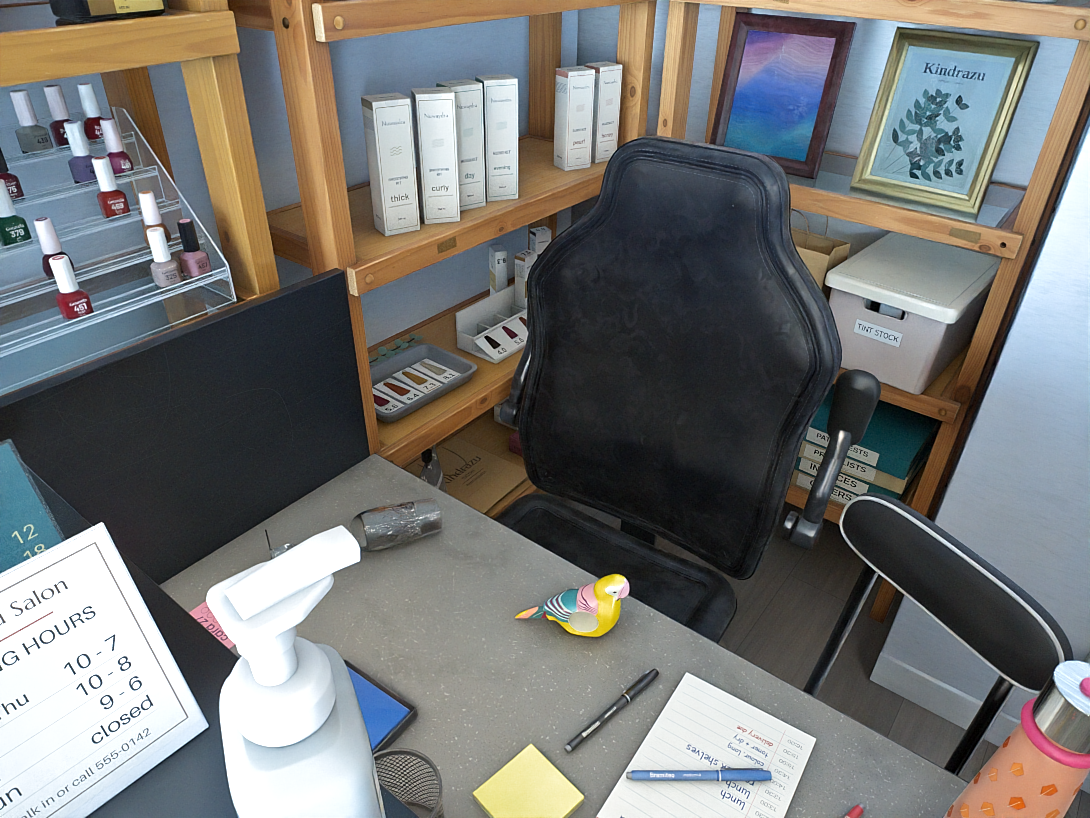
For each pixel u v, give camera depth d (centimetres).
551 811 70.5
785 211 110.7
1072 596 135.1
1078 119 120.7
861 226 181.4
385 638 88.4
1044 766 54.4
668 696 82.3
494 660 86.0
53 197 92.0
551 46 168.6
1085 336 116.2
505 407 155.5
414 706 79.1
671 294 125.9
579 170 158.1
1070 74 116.8
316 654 32.0
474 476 183.5
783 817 70.4
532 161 163.3
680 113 163.9
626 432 138.0
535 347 143.4
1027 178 155.7
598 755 76.4
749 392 122.6
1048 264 115.2
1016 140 154.0
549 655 86.7
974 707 157.1
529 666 85.4
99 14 78.3
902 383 152.6
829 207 147.8
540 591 94.9
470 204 136.0
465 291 194.5
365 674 82.4
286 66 99.5
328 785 30.7
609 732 78.6
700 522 134.8
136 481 87.2
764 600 191.6
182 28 82.4
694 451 131.0
